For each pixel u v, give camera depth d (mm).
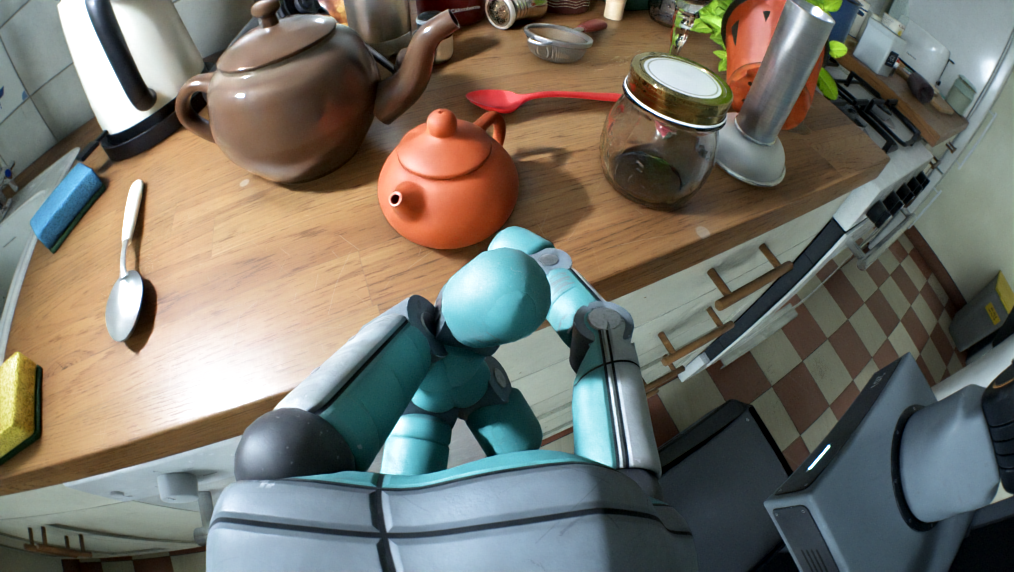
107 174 291
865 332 1194
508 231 146
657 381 634
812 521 250
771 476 707
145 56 251
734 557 614
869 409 305
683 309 453
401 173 201
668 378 638
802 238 481
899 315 1238
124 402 166
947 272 1292
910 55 748
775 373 1114
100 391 167
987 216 948
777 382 1097
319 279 220
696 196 267
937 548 183
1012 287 835
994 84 491
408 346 82
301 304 210
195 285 215
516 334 78
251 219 247
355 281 220
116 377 174
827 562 230
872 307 1262
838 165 314
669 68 206
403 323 86
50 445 137
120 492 229
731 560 611
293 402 55
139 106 246
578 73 363
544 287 81
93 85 229
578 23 452
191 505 346
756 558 605
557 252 137
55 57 267
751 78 261
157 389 174
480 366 110
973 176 983
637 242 240
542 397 502
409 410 106
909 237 1520
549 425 808
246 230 241
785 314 983
